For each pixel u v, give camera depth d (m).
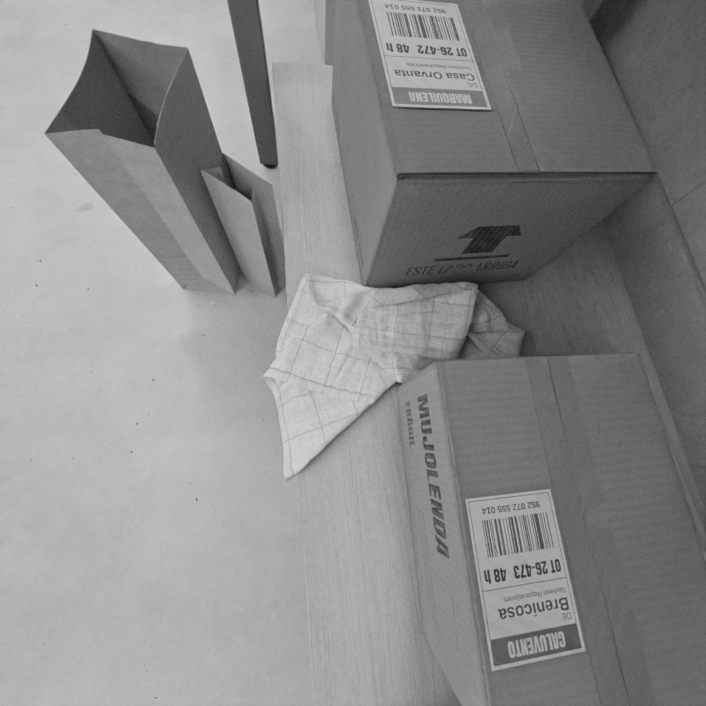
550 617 0.232
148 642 0.460
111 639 0.455
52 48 0.705
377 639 0.348
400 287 0.440
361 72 0.329
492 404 0.271
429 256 0.385
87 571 0.471
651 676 0.234
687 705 0.232
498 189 0.291
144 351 0.565
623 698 0.226
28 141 0.639
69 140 0.306
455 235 0.351
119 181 0.358
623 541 0.256
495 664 0.220
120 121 0.387
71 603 0.459
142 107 0.417
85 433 0.518
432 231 0.337
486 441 0.262
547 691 0.221
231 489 0.527
